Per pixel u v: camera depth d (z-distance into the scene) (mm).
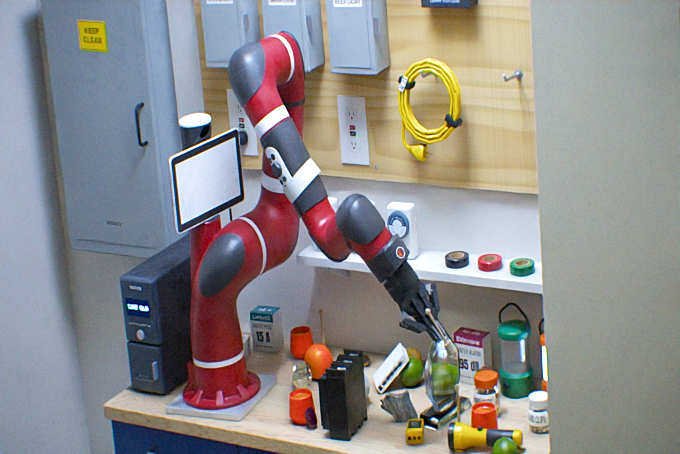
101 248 4536
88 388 4876
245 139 4269
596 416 3474
